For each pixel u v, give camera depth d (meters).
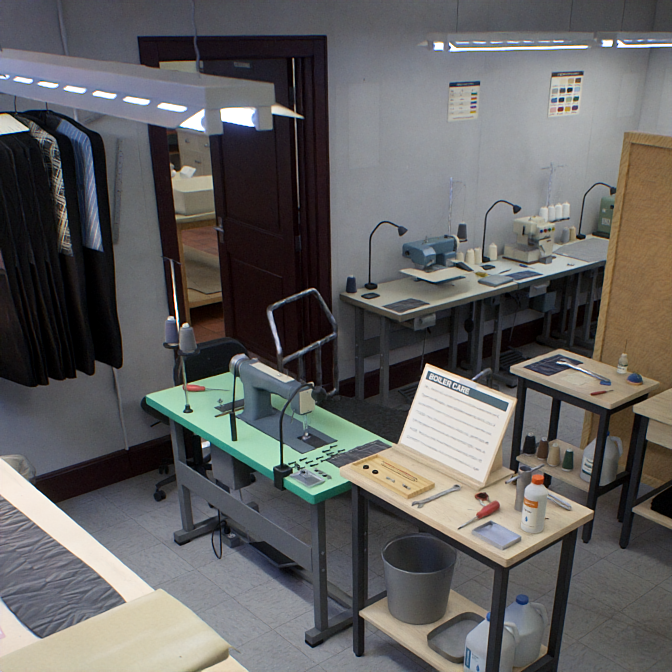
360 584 3.380
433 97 5.295
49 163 3.445
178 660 1.921
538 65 5.806
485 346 6.540
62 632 1.997
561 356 4.414
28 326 3.585
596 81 6.272
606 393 4.017
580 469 4.398
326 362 5.508
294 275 5.294
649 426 3.966
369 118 5.029
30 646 1.952
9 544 2.607
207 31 4.182
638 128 6.827
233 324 6.048
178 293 4.601
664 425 3.906
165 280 4.532
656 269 4.337
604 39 5.375
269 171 5.156
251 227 5.487
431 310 5.168
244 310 5.882
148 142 4.192
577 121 6.298
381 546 4.290
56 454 4.489
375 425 4.813
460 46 4.329
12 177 3.305
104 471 4.704
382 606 3.467
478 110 5.590
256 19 4.328
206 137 10.255
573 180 6.526
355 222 5.252
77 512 4.501
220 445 3.554
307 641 3.618
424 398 3.231
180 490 4.145
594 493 4.203
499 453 3.108
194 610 3.809
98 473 4.684
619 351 4.657
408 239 5.603
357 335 5.454
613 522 4.542
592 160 6.590
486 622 3.022
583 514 2.900
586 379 4.158
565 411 5.765
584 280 6.948
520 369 4.254
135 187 4.234
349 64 4.797
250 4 4.277
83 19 3.786
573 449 4.594
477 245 6.074
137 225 4.315
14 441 4.307
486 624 3.018
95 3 3.795
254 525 3.713
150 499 4.634
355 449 3.493
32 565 2.516
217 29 4.212
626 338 4.598
